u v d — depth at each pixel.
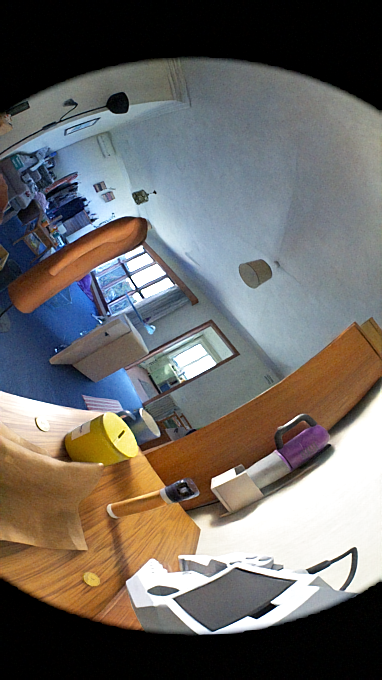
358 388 0.657
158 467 0.638
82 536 0.115
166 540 0.229
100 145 2.397
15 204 1.166
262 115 0.524
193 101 0.632
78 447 0.231
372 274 0.968
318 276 1.506
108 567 0.092
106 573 0.079
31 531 0.068
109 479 0.272
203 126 0.975
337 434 0.552
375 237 0.761
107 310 4.697
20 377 1.069
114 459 0.237
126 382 3.643
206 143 1.210
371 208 0.633
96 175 3.303
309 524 0.204
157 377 6.145
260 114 0.522
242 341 3.991
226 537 0.291
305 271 1.619
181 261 4.857
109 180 3.644
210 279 3.946
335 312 1.560
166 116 1.036
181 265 4.977
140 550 0.161
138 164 2.731
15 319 1.293
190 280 4.792
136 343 2.161
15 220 1.697
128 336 2.049
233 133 0.886
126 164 3.158
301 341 2.371
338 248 1.115
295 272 1.756
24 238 1.622
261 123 0.617
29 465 0.108
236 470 0.562
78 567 0.065
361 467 0.275
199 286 4.663
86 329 3.153
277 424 0.658
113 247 1.078
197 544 0.280
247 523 0.325
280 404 0.687
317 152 0.587
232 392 3.604
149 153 2.106
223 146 1.119
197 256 3.752
